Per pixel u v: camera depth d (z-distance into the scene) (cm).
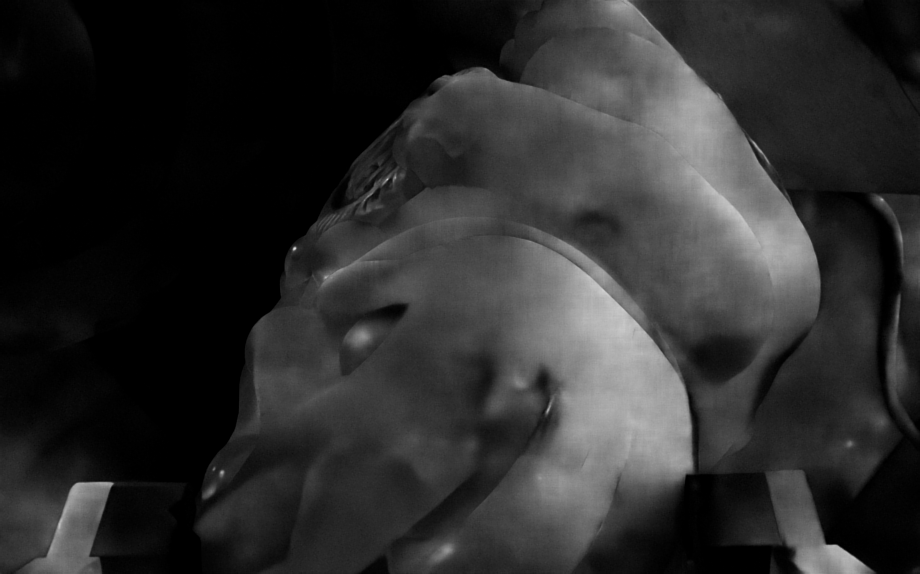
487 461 20.6
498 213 25.9
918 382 70.6
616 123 26.3
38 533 52.4
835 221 67.7
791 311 28.8
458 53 54.9
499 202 26.1
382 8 56.9
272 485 21.6
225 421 52.2
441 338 21.0
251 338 23.4
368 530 21.1
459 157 26.8
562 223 25.6
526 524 18.7
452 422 20.6
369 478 20.9
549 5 30.3
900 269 68.6
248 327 52.3
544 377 20.9
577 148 25.8
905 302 69.9
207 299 51.6
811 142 44.5
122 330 50.8
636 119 27.3
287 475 21.5
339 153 53.4
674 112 27.7
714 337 25.8
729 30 43.3
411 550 20.4
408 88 57.6
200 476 54.9
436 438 20.7
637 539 21.1
